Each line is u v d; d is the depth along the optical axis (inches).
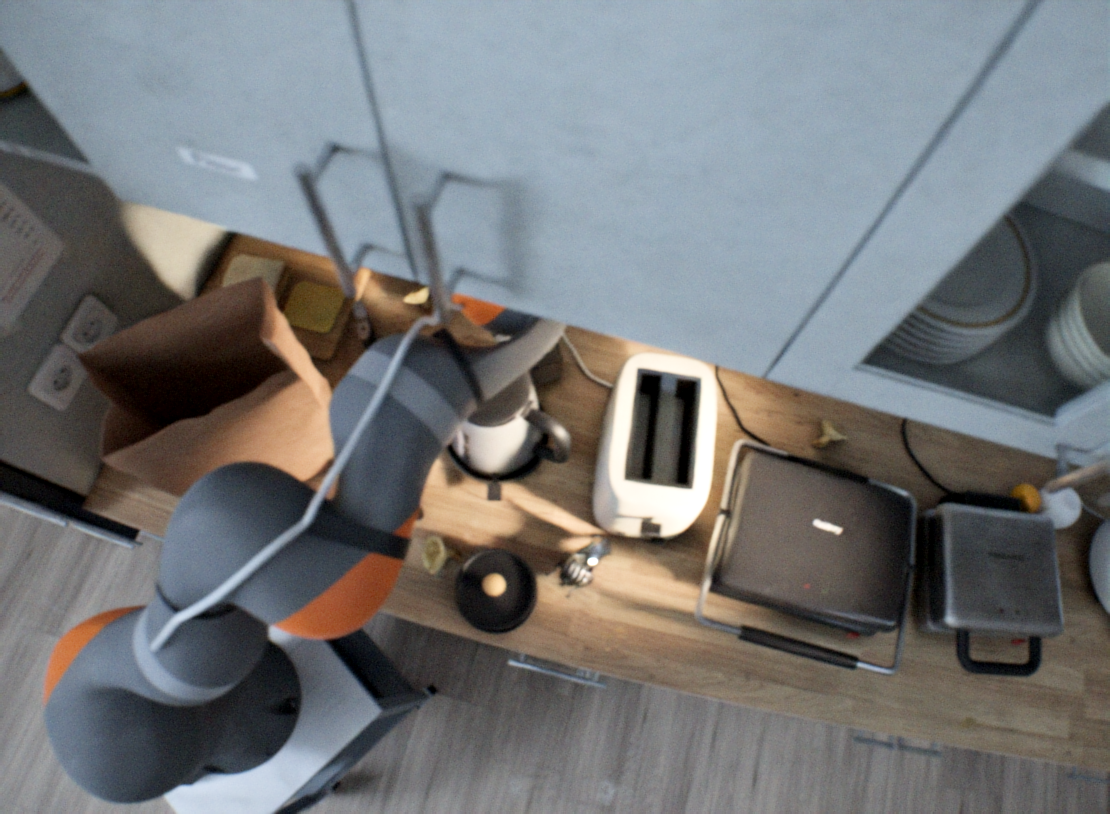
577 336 50.96
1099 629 46.20
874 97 13.18
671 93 14.40
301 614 24.05
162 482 33.62
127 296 40.39
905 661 43.55
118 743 27.40
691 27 12.81
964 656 40.73
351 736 43.23
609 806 66.50
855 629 42.40
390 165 18.82
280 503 24.34
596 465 45.88
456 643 71.78
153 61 16.86
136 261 40.41
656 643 42.14
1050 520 44.86
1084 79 11.49
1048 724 42.68
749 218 17.39
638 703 71.65
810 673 42.48
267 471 25.25
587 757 68.44
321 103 17.06
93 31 16.25
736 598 42.58
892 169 14.72
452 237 21.37
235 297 34.46
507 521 44.28
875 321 20.01
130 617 28.08
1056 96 11.97
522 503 44.95
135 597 68.17
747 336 22.50
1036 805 71.34
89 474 40.45
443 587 41.80
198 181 21.81
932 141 13.75
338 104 16.96
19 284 31.74
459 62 14.89
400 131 17.41
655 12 12.69
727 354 23.87
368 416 26.16
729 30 12.67
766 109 14.16
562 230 19.73
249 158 19.96
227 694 36.03
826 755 71.51
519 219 19.73
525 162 17.47
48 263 33.31
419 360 27.98
